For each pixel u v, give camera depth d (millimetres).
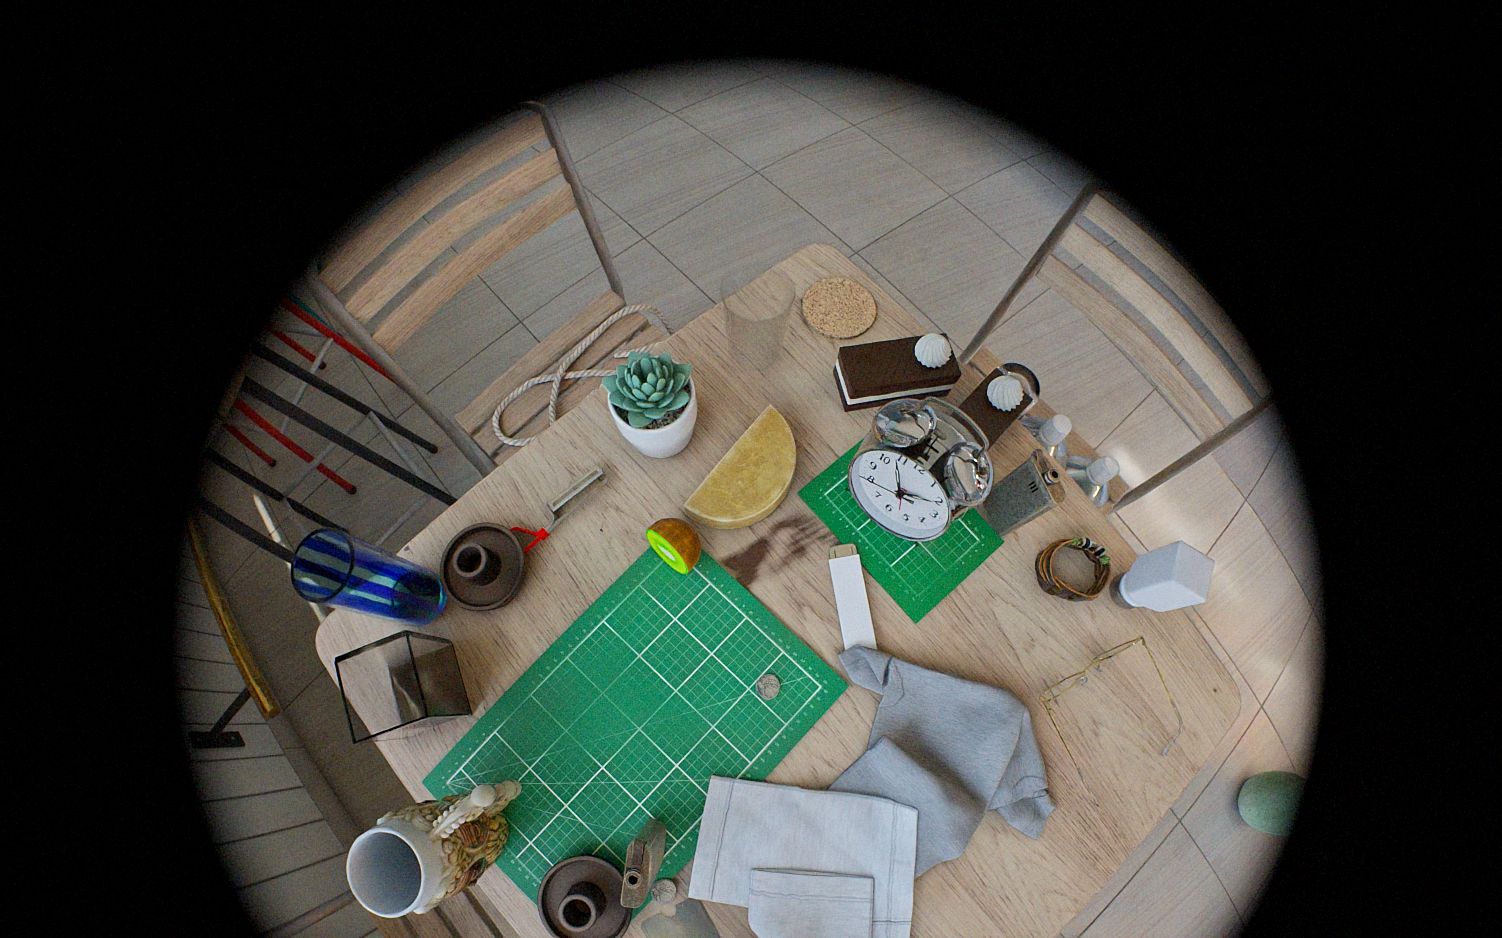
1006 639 499
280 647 1207
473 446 1289
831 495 512
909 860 446
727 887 459
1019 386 465
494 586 482
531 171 645
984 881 468
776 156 1445
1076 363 1366
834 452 521
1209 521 1314
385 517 1259
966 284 1391
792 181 1429
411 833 332
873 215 1418
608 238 1385
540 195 1407
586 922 422
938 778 446
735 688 483
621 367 442
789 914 448
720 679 484
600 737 475
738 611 493
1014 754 474
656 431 450
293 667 1202
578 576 498
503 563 485
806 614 498
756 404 526
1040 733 488
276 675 1198
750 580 501
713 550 504
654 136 1450
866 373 489
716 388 527
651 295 1360
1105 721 491
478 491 507
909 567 504
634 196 1409
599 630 488
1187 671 499
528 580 496
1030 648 499
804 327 540
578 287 1359
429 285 672
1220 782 1216
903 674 478
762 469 485
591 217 761
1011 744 454
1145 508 1312
